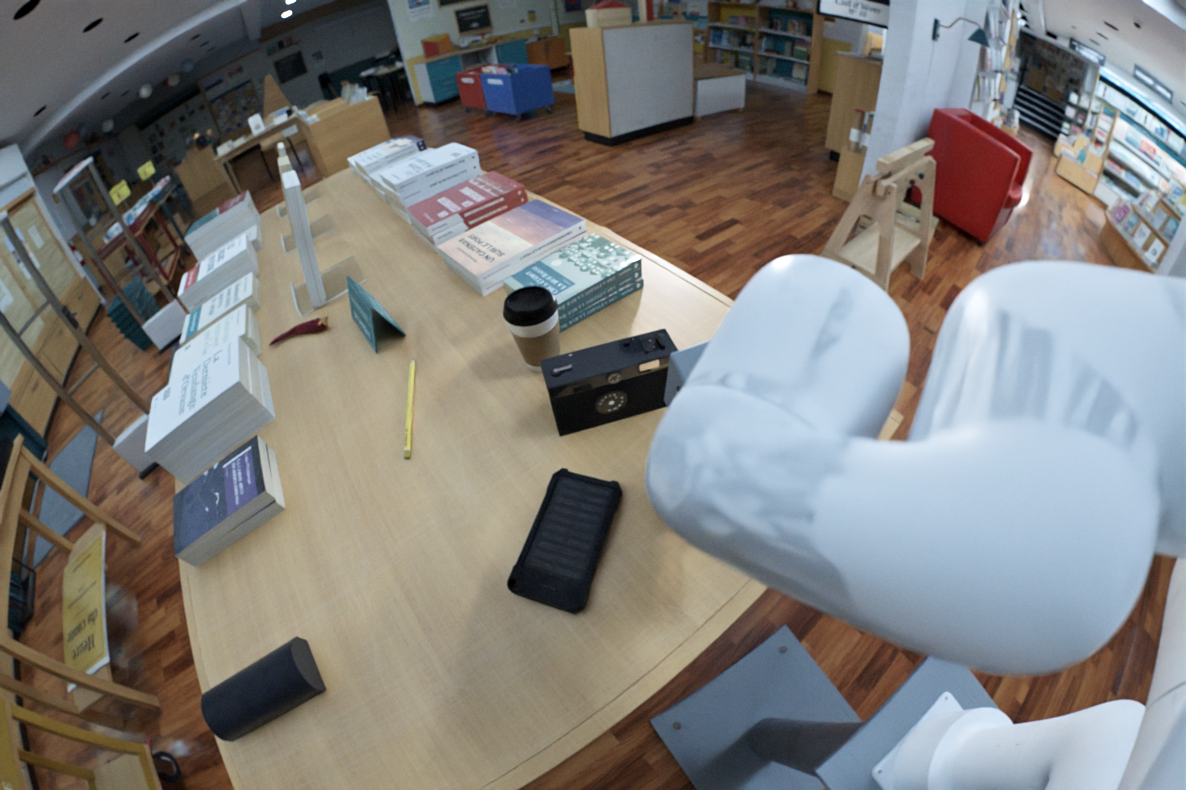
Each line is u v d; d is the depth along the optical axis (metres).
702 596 0.366
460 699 0.319
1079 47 2.499
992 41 1.804
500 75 3.724
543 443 0.492
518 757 0.284
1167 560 0.634
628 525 0.420
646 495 0.439
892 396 0.128
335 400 0.570
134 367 2.168
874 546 0.076
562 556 0.393
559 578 0.379
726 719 0.850
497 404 0.536
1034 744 0.134
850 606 0.088
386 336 0.649
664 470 0.140
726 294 1.869
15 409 1.427
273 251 0.965
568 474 0.448
